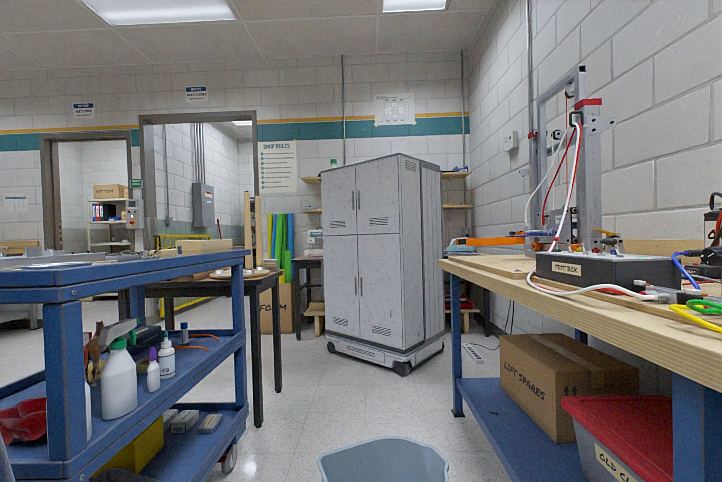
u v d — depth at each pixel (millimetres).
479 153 3038
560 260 709
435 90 3310
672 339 374
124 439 662
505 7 2400
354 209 2220
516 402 1308
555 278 730
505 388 1401
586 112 1015
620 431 788
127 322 763
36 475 541
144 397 817
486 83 2815
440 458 923
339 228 2324
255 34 2953
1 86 3442
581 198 1041
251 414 1637
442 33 3018
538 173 1320
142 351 1164
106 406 713
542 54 1923
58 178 3585
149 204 3459
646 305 480
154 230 3528
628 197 1319
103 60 3301
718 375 325
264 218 3385
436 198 2324
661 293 483
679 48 1089
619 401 925
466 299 2929
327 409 1664
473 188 3242
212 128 4982
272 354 2480
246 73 3364
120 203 5352
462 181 3318
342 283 2321
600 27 1448
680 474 419
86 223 5440
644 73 1228
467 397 1385
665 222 1158
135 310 1295
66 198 5134
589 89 1530
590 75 1521
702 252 501
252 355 1508
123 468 963
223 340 1265
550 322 1918
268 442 1408
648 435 770
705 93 1011
